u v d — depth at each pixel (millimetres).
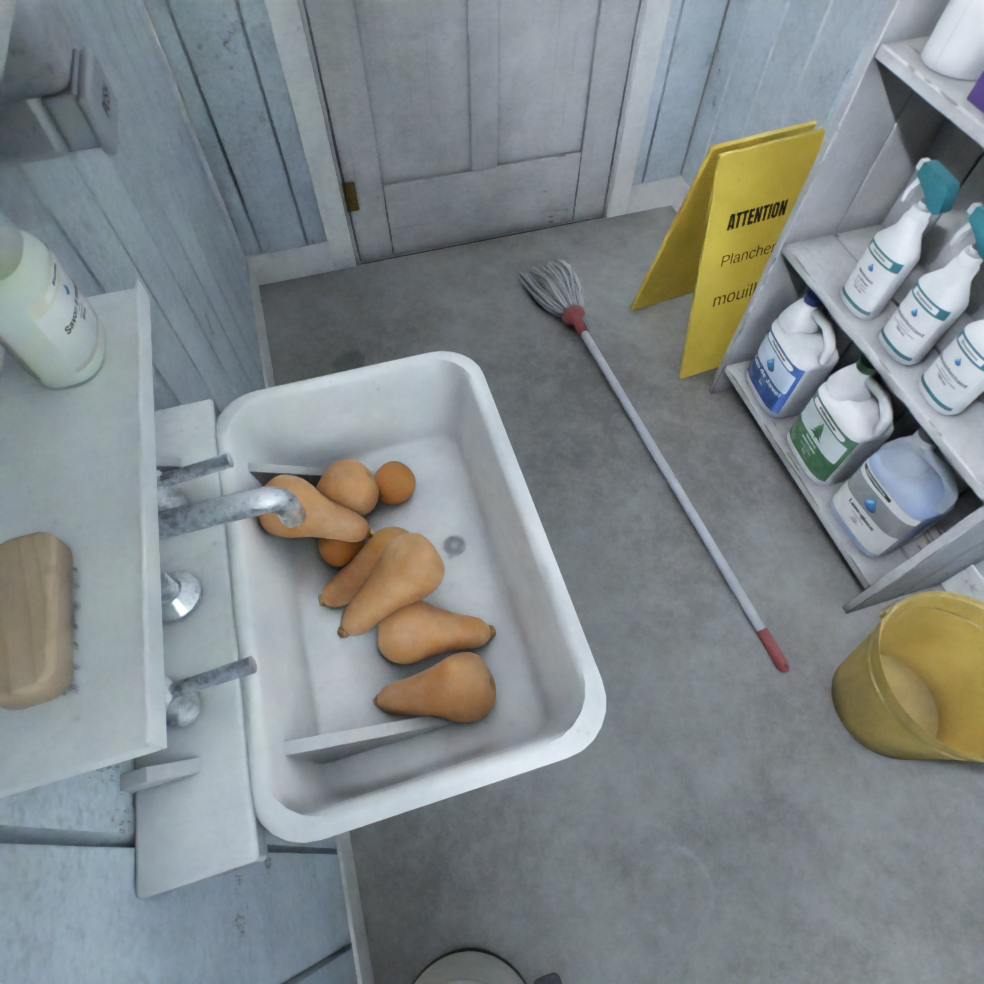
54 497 398
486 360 1825
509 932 1131
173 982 474
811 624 1427
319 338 1865
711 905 1154
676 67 1789
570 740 506
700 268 1540
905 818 1228
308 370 1802
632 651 1393
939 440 1087
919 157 1243
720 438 1689
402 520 742
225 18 1391
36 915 353
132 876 456
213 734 506
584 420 1717
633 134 1919
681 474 1630
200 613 558
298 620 670
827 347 1374
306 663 650
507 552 671
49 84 474
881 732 1189
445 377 730
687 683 1358
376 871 1177
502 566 699
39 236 573
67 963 367
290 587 680
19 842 373
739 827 1218
